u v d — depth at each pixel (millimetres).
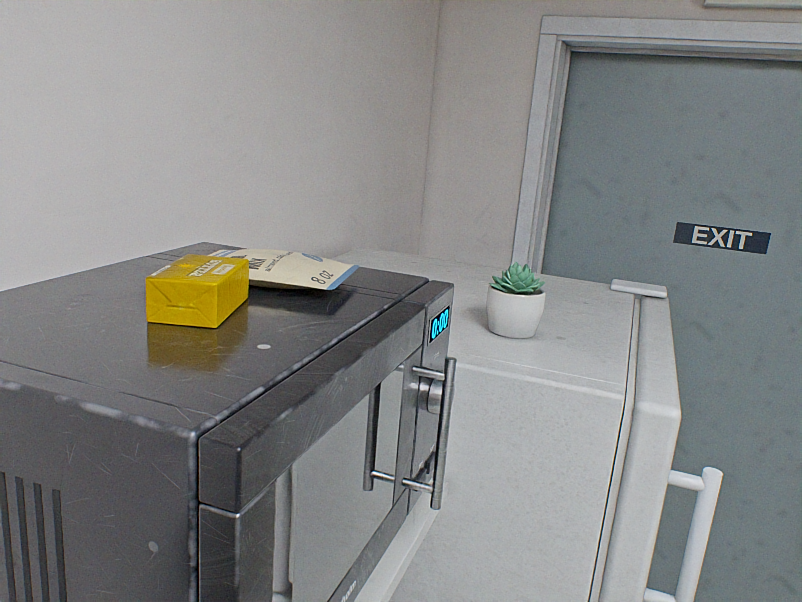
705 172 1839
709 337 1931
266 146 1113
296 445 447
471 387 841
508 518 864
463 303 1113
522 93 1812
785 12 1566
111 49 767
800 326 1842
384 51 1517
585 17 1706
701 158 1834
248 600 417
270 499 423
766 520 1991
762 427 1936
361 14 1373
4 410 438
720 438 1984
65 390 428
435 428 818
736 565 2052
